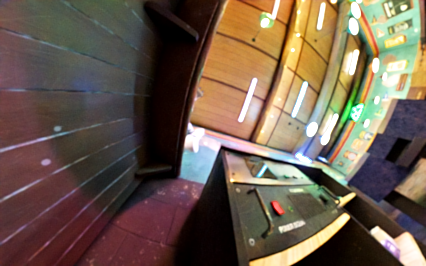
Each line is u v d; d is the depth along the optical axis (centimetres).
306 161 219.2
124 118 25.8
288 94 191.7
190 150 70.7
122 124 25.4
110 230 16.1
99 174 17.1
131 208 28.7
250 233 8.4
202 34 29.4
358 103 163.9
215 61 169.1
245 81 185.6
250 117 216.9
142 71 26.7
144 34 18.8
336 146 245.9
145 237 21.0
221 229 11.3
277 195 16.6
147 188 43.2
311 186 22.2
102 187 17.8
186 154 95.1
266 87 189.3
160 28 22.8
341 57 113.0
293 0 89.9
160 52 31.0
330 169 224.4
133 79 24.1
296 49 146.6
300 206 13.5
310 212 11.8
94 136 15.1
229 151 34.0
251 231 8.7
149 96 37.0
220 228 11.7
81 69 8.0
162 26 21.7
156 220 29.6
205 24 27.4
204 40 31.4
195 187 59.0
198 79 39.3
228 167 23.2
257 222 10.1
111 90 17.4
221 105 205.9
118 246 13.4
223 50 159.6
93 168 15.1
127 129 28.6
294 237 7.4
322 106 174.0
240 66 173.1
